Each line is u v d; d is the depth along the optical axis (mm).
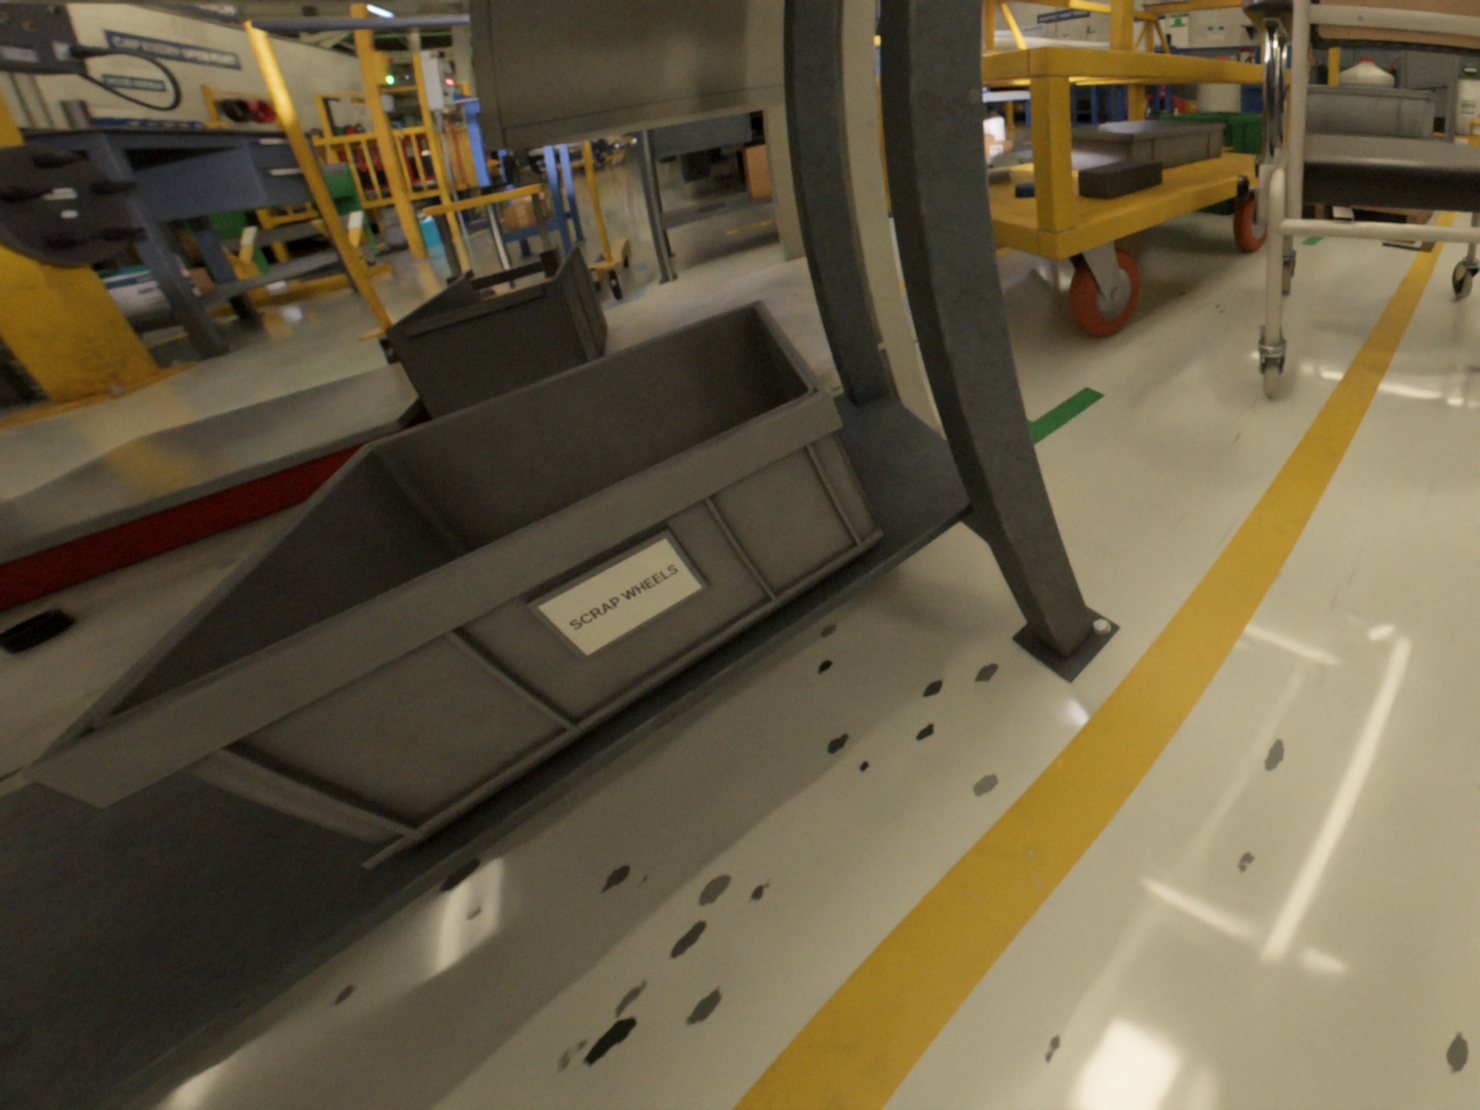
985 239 279
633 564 87
